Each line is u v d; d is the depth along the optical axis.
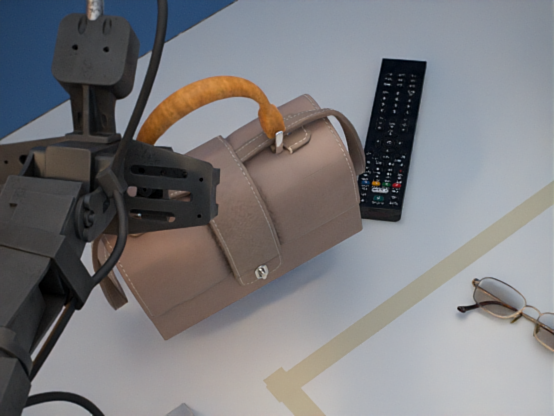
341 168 0.873
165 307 0.901
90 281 0.612
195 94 0.756
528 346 1.005
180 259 0.858
